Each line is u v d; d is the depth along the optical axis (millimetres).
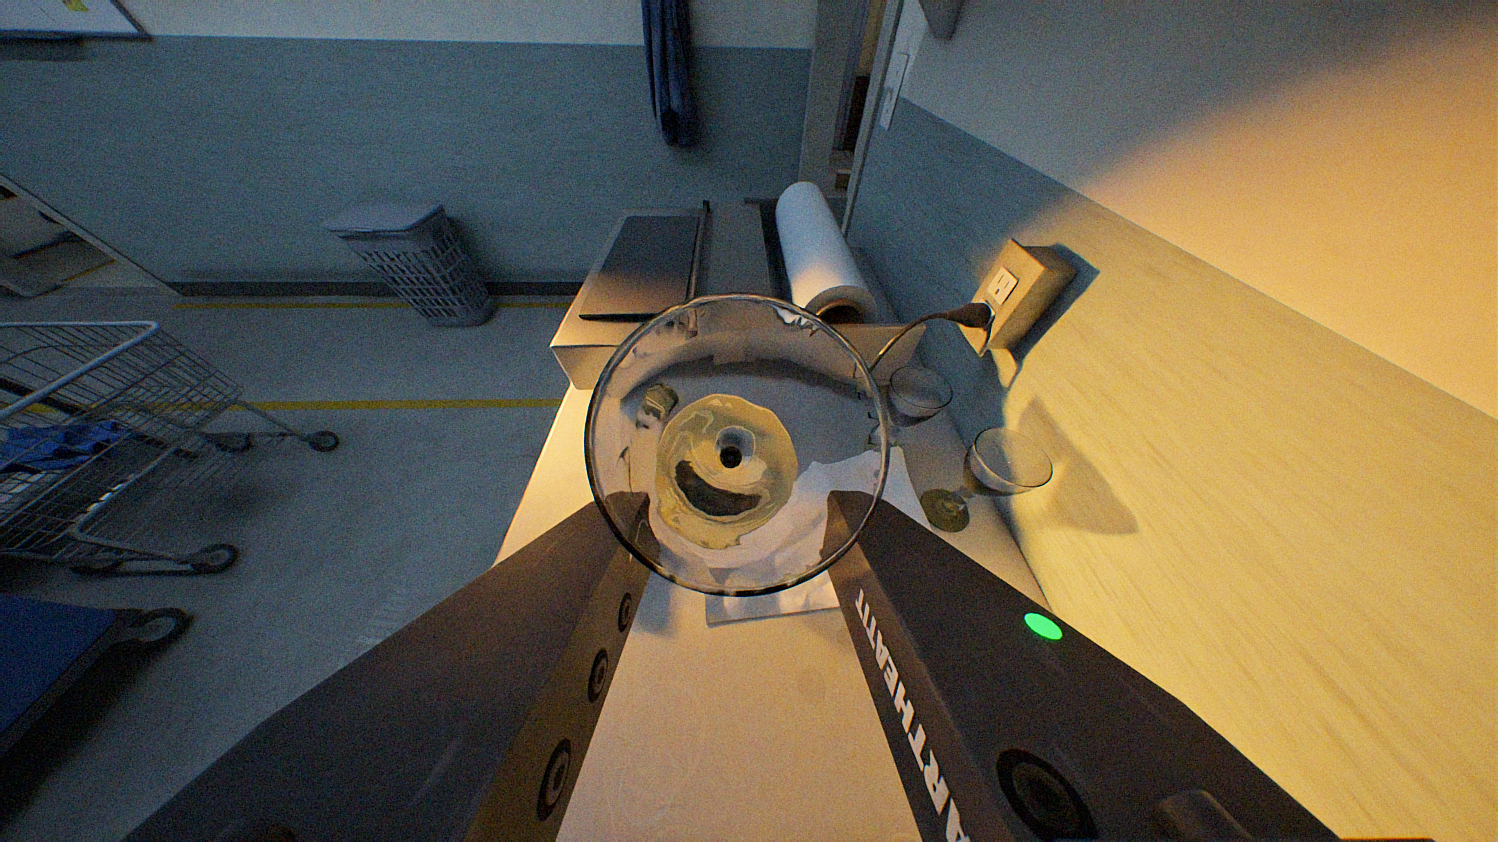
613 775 283
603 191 1872
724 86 1549
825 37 1336
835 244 537
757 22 1398
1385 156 176
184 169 1740
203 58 1435
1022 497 406
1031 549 395
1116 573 306
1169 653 268
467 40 1415
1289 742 210
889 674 58
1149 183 277
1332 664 194
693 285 542
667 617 357
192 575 1194
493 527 1320
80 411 1166
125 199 1838
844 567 84
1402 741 174
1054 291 350
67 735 933
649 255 632
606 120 1632
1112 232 305
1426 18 166
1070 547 348
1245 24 224
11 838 819
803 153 1636
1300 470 205
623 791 278
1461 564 159
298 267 2165
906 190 672
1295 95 205
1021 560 400
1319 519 198
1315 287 198
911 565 68
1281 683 213
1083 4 328
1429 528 167
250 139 1652
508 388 1794
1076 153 336
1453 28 159
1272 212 214
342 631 1096
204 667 1032
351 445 1551
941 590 62
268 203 1873
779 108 1615
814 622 356
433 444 1561
